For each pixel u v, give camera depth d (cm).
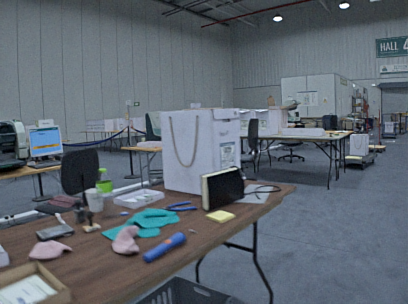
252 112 470.2
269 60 2170.9
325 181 430.1
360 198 333.5
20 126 252.0
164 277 74.4
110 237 89.9
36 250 74.6
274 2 1843.5
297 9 1956.9
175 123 142.4
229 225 98.4
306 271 187.4
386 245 208.4
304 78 1019.7
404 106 1584.4
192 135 136.6
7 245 82.1
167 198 134.7
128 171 594.2
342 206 312.0
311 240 235.3
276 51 2121.3
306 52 1969.1
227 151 140.2
